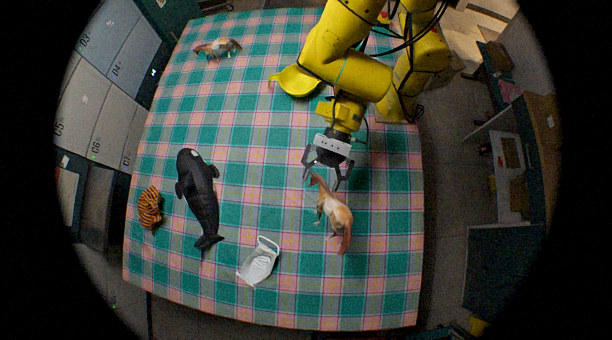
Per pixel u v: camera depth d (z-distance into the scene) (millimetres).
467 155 1623
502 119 1185
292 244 743
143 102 1317
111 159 1049
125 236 757
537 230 703
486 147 1503
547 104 750
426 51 486
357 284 684
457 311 1208
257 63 1003
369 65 449
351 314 646
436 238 1432
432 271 1351
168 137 903
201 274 710
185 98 965
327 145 533
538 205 732
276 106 920
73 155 751
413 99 740
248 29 1092
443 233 1438
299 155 847
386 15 986
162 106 962
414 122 859
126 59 1073
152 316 1274
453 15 2219
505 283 829
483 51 1463
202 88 977
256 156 853
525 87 1271
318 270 709
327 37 396
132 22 1033
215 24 1133
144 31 1173
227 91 960
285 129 884
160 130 918
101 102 930
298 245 741
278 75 881
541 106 800
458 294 1259
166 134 908
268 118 903
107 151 1013
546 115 766
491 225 1134
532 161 816
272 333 1262
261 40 1054
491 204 1469
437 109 1772
